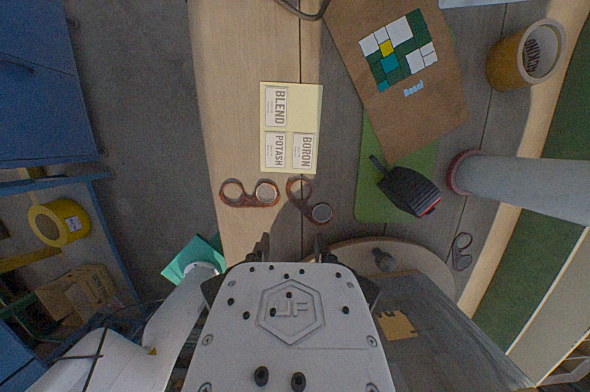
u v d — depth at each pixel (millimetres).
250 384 56
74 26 836
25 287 1504
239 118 267
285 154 285
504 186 210
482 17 222
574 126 239
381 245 291
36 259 1053
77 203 995
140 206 1218
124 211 1229
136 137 1064
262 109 263
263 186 303
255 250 171
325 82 253
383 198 310
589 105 222
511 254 344
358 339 74
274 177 298
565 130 251
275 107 262
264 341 71
